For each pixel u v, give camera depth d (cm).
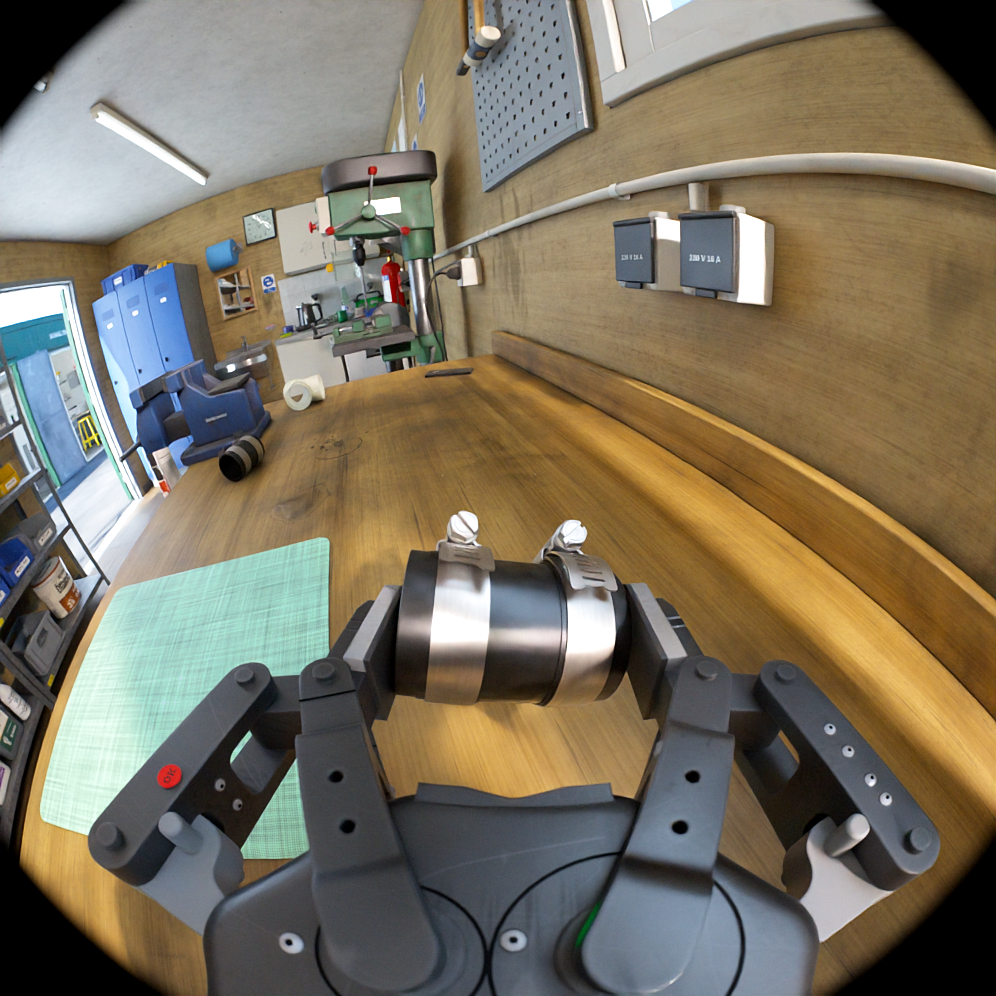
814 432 24.7
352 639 8.8
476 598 9.0
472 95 60.8
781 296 23.7
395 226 92.4
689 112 21.9
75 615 104.9
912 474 16.2
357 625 9.4
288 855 10.1
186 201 180.8
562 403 56.9
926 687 11.1
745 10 8.7
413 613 8.6
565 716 17.3
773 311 25.1
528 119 44.3
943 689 10.2
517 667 8.7
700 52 15.2
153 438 49.9
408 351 120.0
